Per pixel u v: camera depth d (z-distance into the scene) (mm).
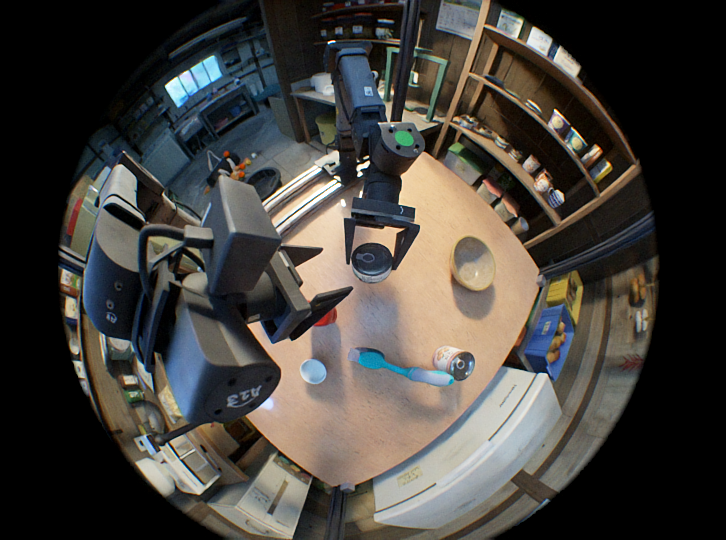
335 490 254
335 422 378
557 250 749
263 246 80
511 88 317
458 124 637
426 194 580
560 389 342
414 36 175
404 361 432
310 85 1063
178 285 63
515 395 358
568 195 447
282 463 475
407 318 465
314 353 439
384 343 447
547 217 716
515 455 183
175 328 55
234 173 1543
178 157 1479
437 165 630
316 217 551
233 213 68
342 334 454
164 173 1412
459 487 176
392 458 330
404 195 577
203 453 211
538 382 299
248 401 70
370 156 228
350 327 460
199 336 51
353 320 465
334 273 500
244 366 61
